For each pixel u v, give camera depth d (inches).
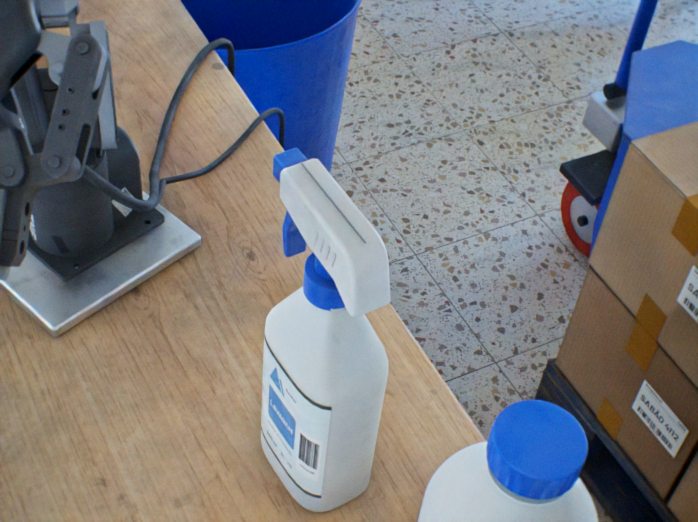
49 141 16.94
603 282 62.72
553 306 81.52
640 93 71.29
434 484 20.73
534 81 101.34
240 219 34.90
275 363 25.17
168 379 30.22
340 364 23.74
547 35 106.88
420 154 92.65
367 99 97.40
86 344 30.85
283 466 27.40
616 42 106.99
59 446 28.43
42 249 32.40
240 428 29.27
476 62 102.73
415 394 30.54
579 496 19.94
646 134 68.28
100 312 31.72
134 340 31.09
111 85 29.14
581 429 18.91
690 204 53.79
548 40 106.28
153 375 30.28
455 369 76.54
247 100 39.23
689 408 58.74
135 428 29.00
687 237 54.71
